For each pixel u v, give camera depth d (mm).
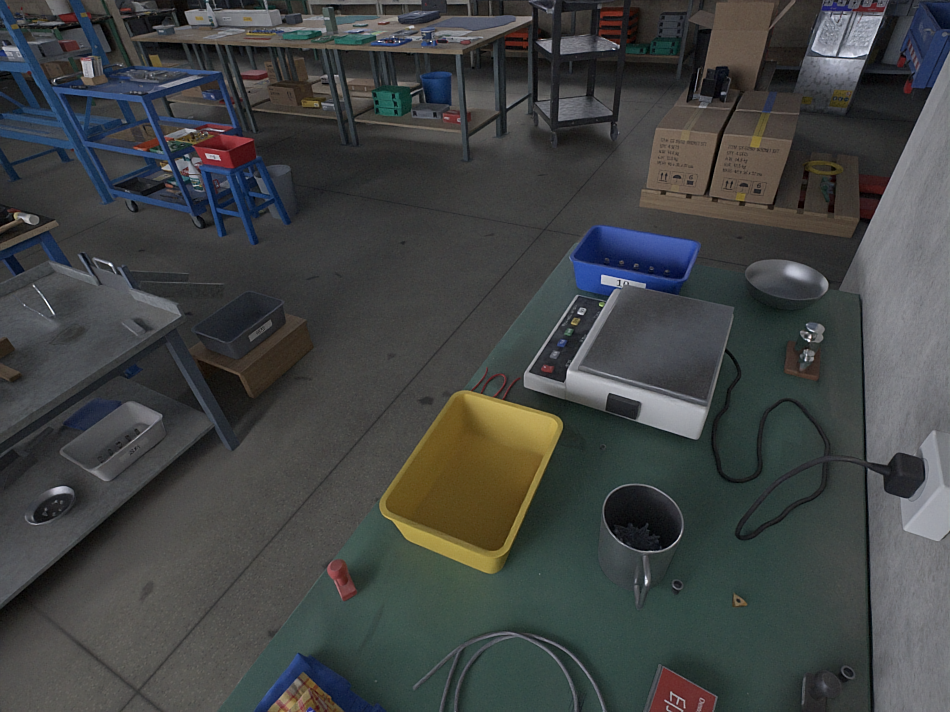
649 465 879
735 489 834
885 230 1176
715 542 768
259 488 1874
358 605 729
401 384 2247
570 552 770
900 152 3826
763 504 810
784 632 669
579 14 6447
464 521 816
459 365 2319
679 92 5343
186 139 3438
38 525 1628
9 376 1427
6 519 1652
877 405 893
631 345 958
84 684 1414
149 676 1419
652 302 1056
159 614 1547
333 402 2188
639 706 617
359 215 3568
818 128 4307
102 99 6678
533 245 3103
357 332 2552
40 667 1454
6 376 1427
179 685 1397
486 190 3759
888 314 979
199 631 1502
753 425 931
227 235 3457
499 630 692
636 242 1328
